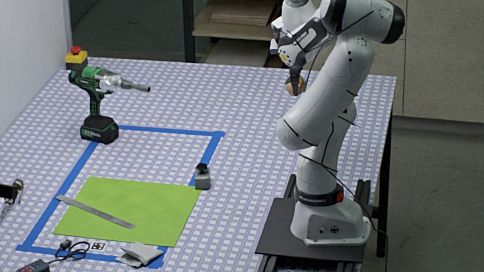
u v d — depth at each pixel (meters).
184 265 2.931
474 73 5.011
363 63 2.616
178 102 3.839
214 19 5.536
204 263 2.938
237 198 3.240
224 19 5.521
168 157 3.479
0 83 3.607
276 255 2.887
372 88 3.900
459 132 5.241
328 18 2.619
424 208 4.635
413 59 5.058
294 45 2.949
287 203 3.117
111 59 4.200
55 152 3.529
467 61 4.992
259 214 3.156
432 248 4.355
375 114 3.713
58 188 3.319
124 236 3.063
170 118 3.728
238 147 3.527
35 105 3.852
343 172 3.362
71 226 3.116
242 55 5.652
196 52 6.220
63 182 3.351
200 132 3.628
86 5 6.831
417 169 4.940
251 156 3.470
